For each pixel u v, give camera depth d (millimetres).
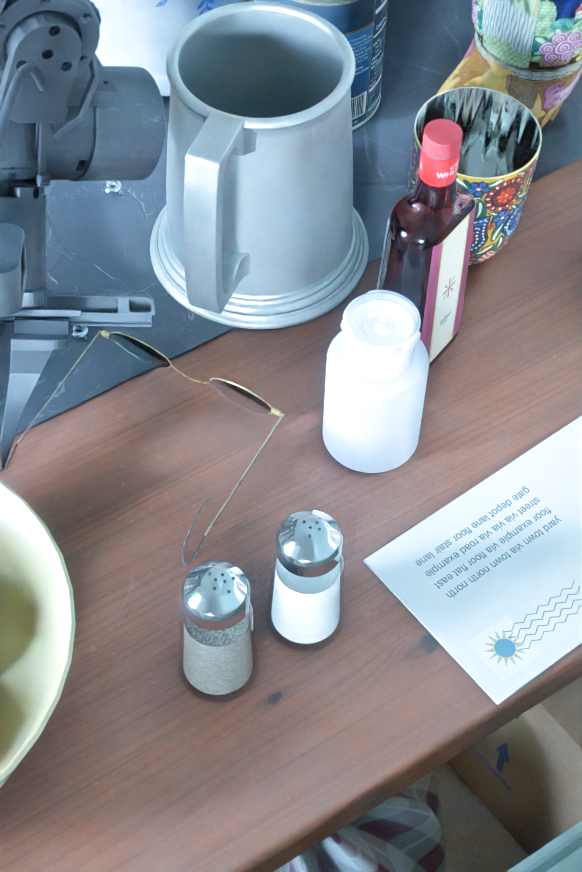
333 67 934
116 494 903
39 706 774
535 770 1450
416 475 916
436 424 938
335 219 951
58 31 767
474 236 974
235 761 807
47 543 794
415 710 826
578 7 1002
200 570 774
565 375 962
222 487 908
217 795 796
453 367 964
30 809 790
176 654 843
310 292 975
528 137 974
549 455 924
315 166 904
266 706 826
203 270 899
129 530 889
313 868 1308
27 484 906
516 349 974
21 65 775
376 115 1094
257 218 919
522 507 901
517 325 985
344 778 803
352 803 799
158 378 954
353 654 845
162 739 814
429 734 818
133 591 866
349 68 894
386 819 1342
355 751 812
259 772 804
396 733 818
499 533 891
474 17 1048
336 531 792
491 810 1585
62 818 787
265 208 914
